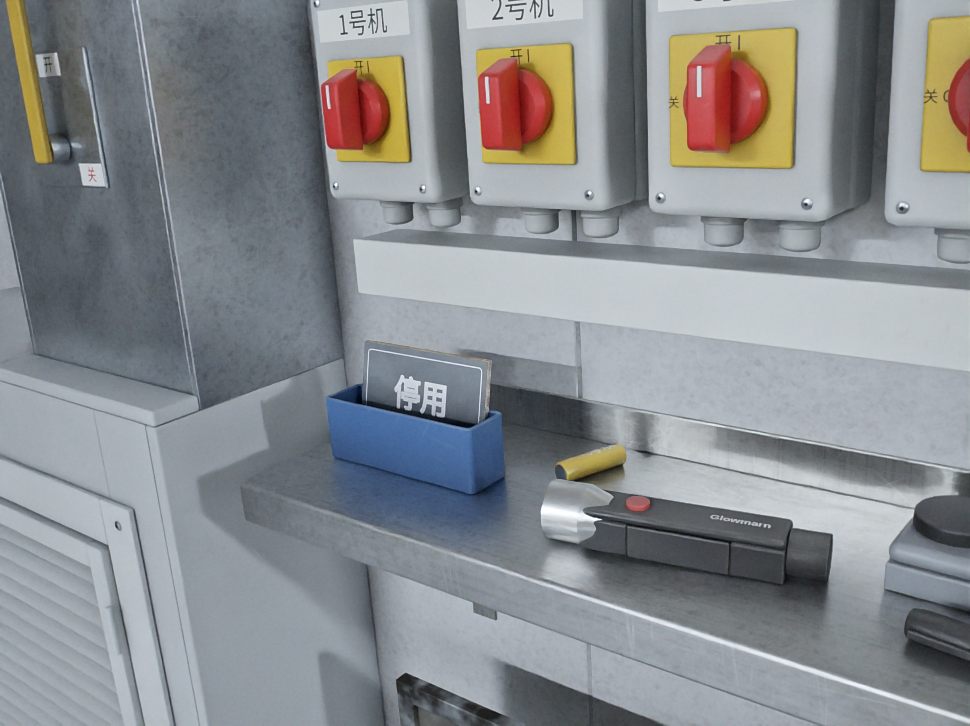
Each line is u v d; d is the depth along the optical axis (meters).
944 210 0.435
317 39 0.642
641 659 0.478
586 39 0.521
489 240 0.671
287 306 0.767
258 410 0.757
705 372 0.618
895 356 0.491
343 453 0.676
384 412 0.638
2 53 0.750
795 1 0.450
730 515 0.506
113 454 0.731
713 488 0.598
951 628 0.417
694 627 0.456
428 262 0.670
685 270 0.551
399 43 0.601
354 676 0.889
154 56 0.645
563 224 0.654
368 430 0.653
